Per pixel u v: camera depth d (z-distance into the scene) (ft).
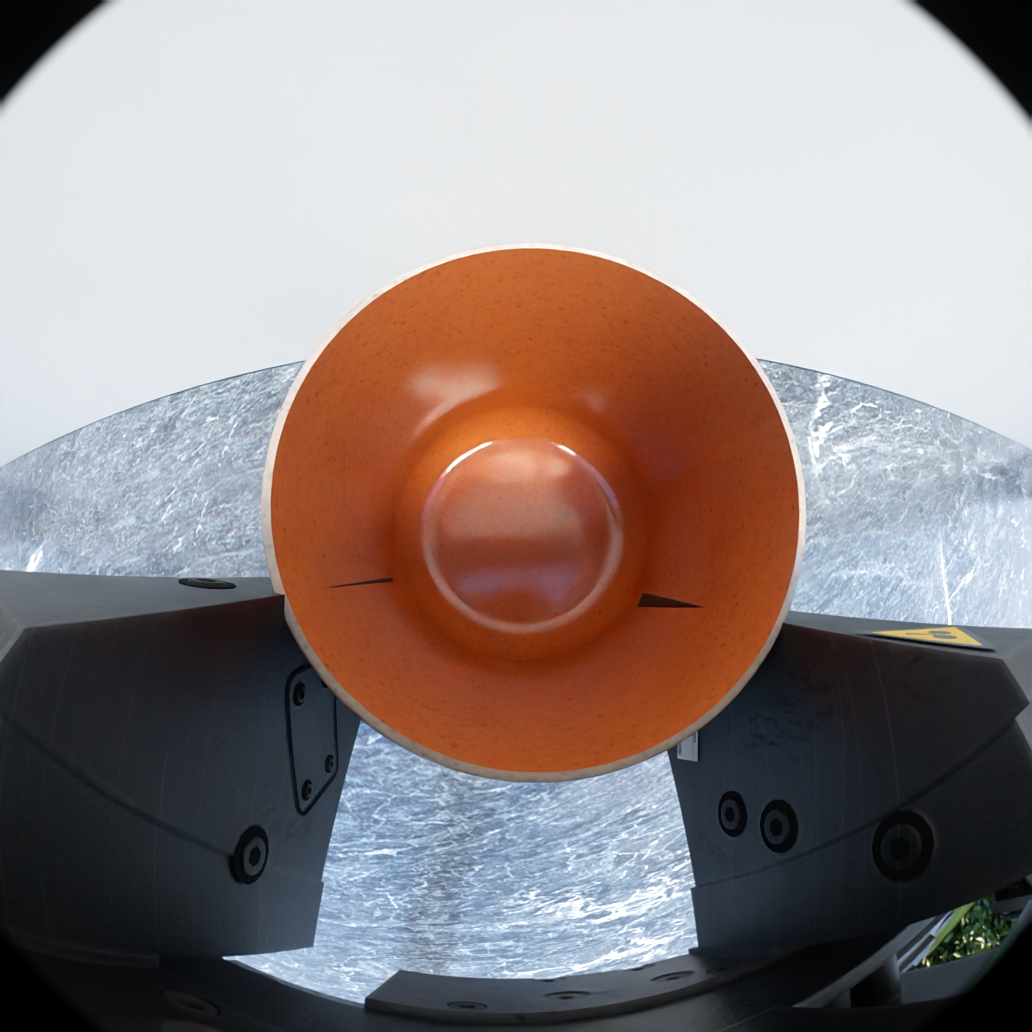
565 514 0.409
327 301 0.324
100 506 0.402
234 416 0.422
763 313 0.340
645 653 0.242
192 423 0.421
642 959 0.321
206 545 0.400
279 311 0.321
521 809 0.368
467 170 0.194
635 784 0.374
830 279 0.251
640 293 0.179
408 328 0.197
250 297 0.286
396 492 0.356
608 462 0.403
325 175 0.175
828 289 0.267
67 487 0.404
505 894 0.348
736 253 0.257
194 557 0.397
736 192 0.187
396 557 0.362
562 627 0.390
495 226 0.254
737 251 0.254
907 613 0.402
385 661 0.194
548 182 0.207
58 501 0.400
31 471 0.406
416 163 0.182
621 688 0.213
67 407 0.337
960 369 0.301
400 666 0.204
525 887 0.350
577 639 0.373
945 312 0.210
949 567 0.414
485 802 0.369
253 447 0.417
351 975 0.302
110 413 0.413
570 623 0.391
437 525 0.405
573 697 0.227
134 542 0.397
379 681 0.167
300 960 0.300
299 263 0.261
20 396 0.238
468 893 0.347
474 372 0.293
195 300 0.261
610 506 0.410
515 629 0.392
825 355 0.398
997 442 0.466
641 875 0.352
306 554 0.173
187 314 0.276
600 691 0.223
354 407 0.211
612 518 0.409
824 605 0.403
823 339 0.361
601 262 0.167
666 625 0.251
